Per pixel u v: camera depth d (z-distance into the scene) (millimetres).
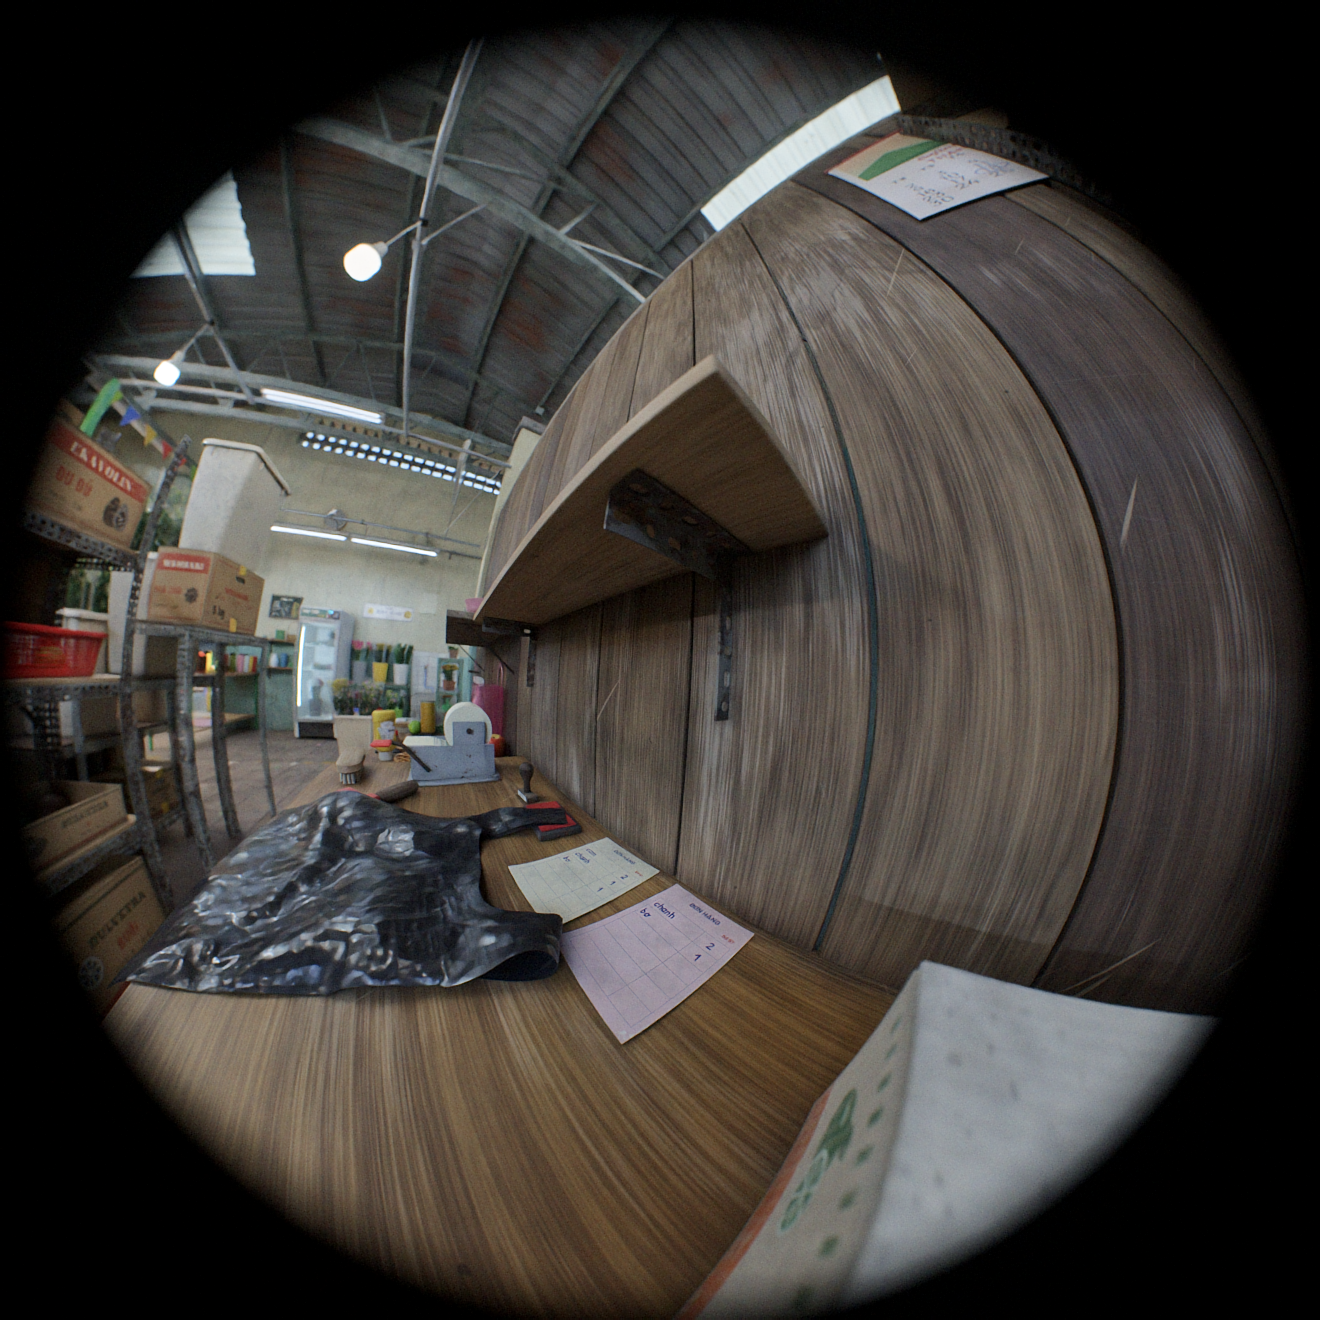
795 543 200
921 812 122
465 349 2227
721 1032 95
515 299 1410
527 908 197
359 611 2668
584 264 664
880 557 151
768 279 179
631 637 356
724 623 237
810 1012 98
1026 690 82
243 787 726
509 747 827
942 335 75
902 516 136
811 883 167
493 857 263
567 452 678
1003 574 90
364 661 2690
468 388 2509
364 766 397
